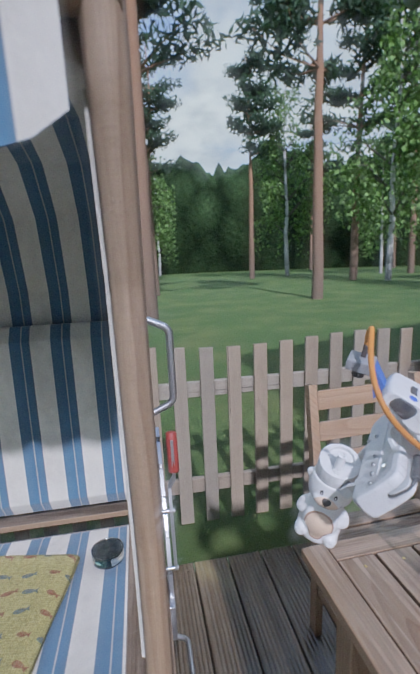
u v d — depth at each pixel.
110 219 0.388
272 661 1.271
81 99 0.648
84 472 1.168
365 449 0.621
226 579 1.610
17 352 1.086
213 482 1.876
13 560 1.030
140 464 0.492
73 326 1.123
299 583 1.573
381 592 0.640
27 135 0.317
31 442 1.128
